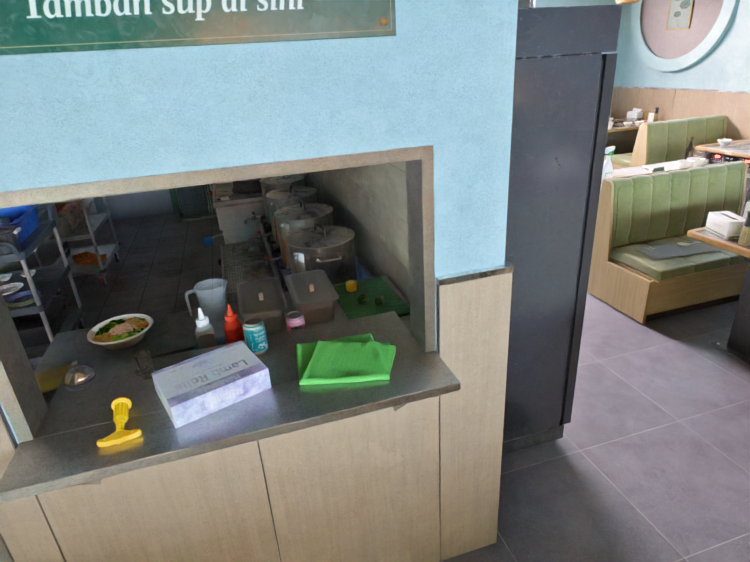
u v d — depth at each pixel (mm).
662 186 3613
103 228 6412
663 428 2503
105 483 1355
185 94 1083
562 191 1904
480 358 1587
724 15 6090
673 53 6918
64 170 1068
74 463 1179
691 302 3492
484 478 1805
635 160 6182
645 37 7314
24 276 3488
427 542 1843
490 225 1437
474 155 1340
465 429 1684
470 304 1496
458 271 1463
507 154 1368
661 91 7188
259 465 1486
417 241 1434
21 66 980
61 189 1077
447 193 1358
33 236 3233
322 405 1326
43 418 1340
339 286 2208
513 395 2232
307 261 2354
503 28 1235
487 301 1510
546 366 2226
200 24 1021
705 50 6397
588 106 1801
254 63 1100
